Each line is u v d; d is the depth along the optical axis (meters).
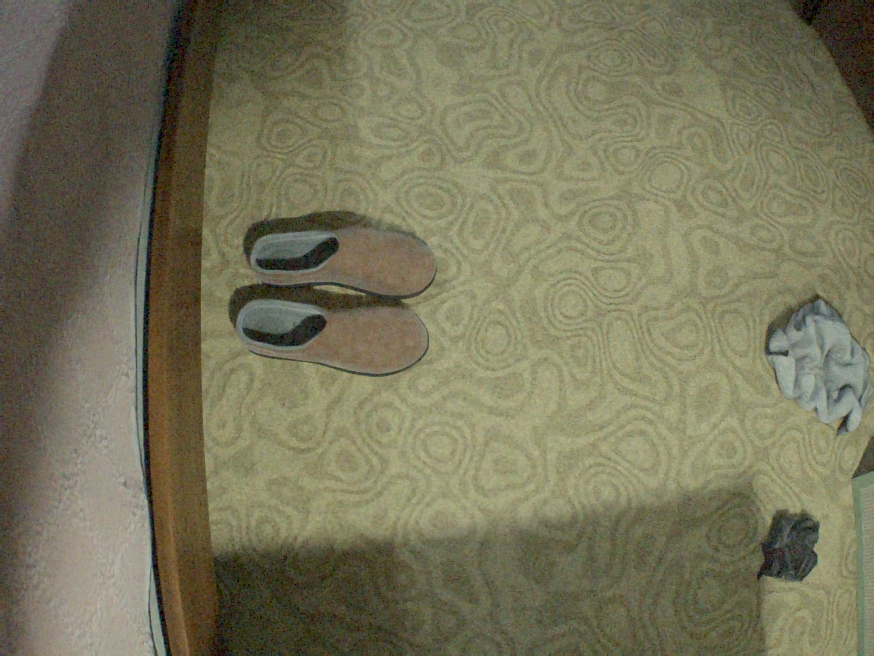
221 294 1.070
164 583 0.628
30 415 0.441
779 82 1.243
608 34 1.263
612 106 1.197
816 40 1.312
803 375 0.978
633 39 1.261
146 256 0.780
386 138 1.167
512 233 1.105
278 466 0.980
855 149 1.193
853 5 1.096
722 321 1.056
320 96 1.201
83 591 0.463
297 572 0.928
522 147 1.161
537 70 1.223
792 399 1.010
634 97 1.206
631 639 0.891
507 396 1.016
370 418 1.004
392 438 0.995
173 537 0.647
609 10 1.290
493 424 1.002
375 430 0.999
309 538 0.945
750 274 1.084
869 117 1.196
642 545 0.939
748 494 0.960
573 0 1.297
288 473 0.976
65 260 0.533
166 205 0.773
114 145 0.660
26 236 0.457
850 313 1.062
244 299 1.067
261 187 1.135
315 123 1.179
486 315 1.058
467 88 1.206
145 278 0.771
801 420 0.998
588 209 1.121
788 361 0.968
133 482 0.619
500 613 0.909
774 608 0.893
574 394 1.016
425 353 1.026
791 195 1.142
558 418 1.004
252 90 1.209
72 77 0.532
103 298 0.617
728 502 0.957
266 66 1.230
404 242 1.043
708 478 0.971
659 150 1.165
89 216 0.593
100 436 0.578
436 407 1.010
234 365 1.030
